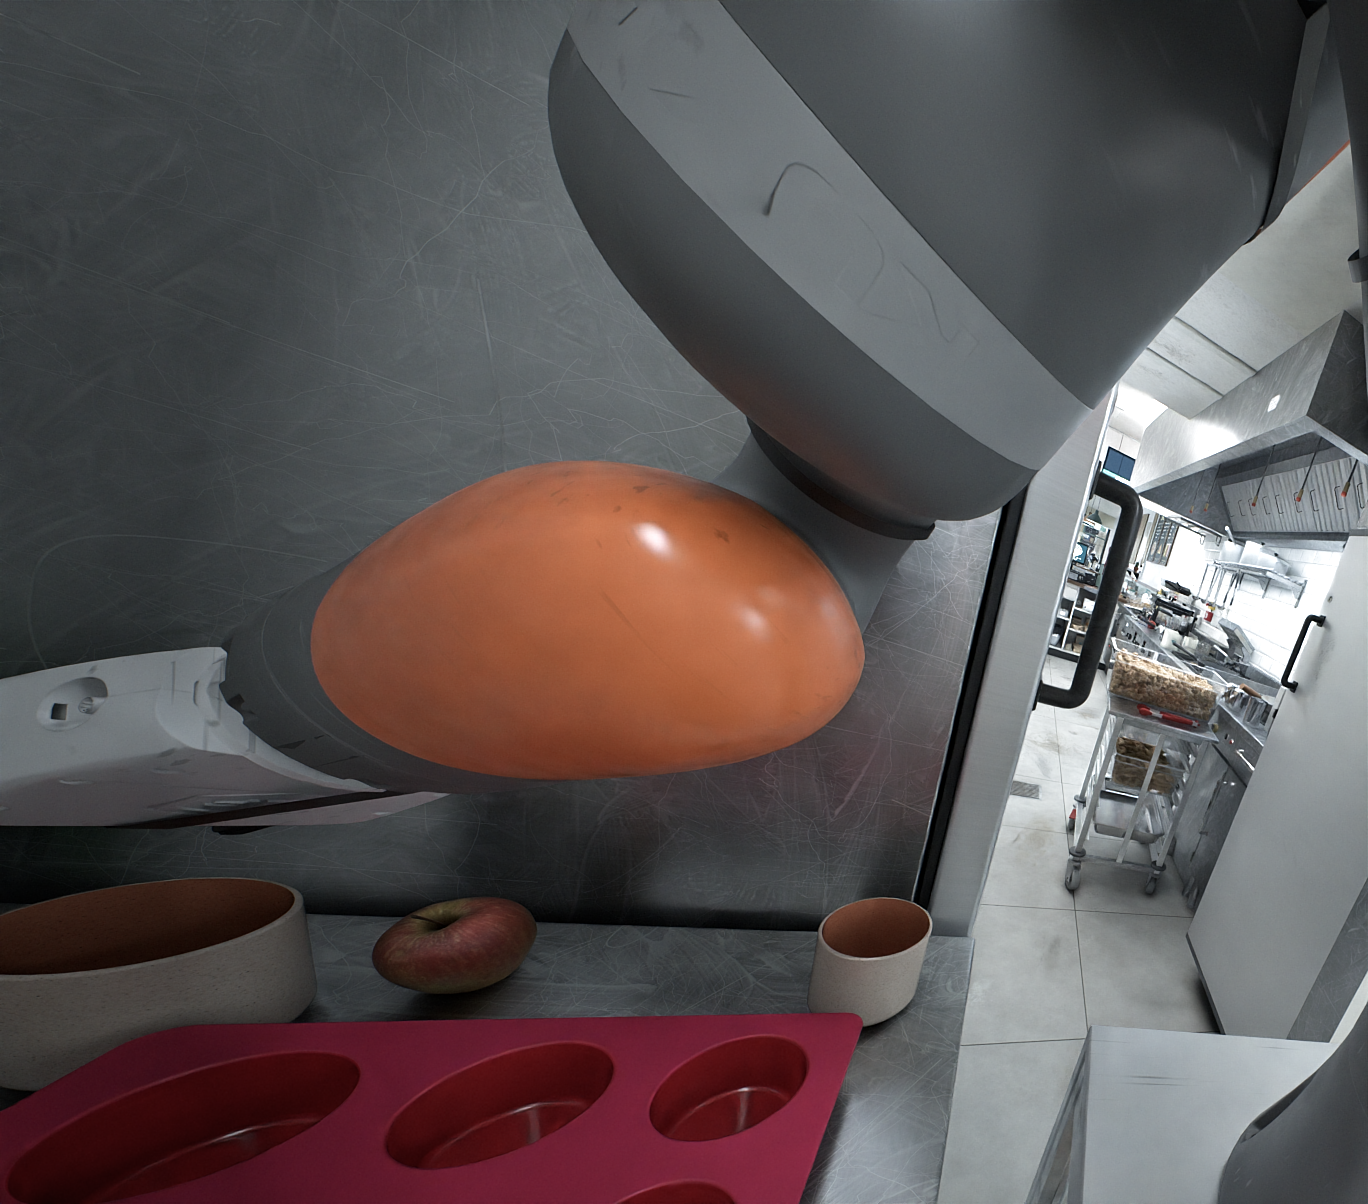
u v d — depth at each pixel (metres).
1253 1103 0.452
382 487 0.307
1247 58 0.160
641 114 0.112
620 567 0.165
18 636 0.282
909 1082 0.400
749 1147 0.292
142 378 0.266
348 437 0.296
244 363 0.275
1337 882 1.225
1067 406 0.182
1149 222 0.160
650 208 0.118
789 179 0.117
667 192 0.116
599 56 0.111
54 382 0.258
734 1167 0.282
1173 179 0.160
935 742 0.478
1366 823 1.181
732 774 0.429
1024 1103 1.273
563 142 0.119
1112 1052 0.447
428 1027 0.289
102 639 0.292
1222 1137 0.413
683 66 0.109
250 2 0.239
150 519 0.283
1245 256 1.254
